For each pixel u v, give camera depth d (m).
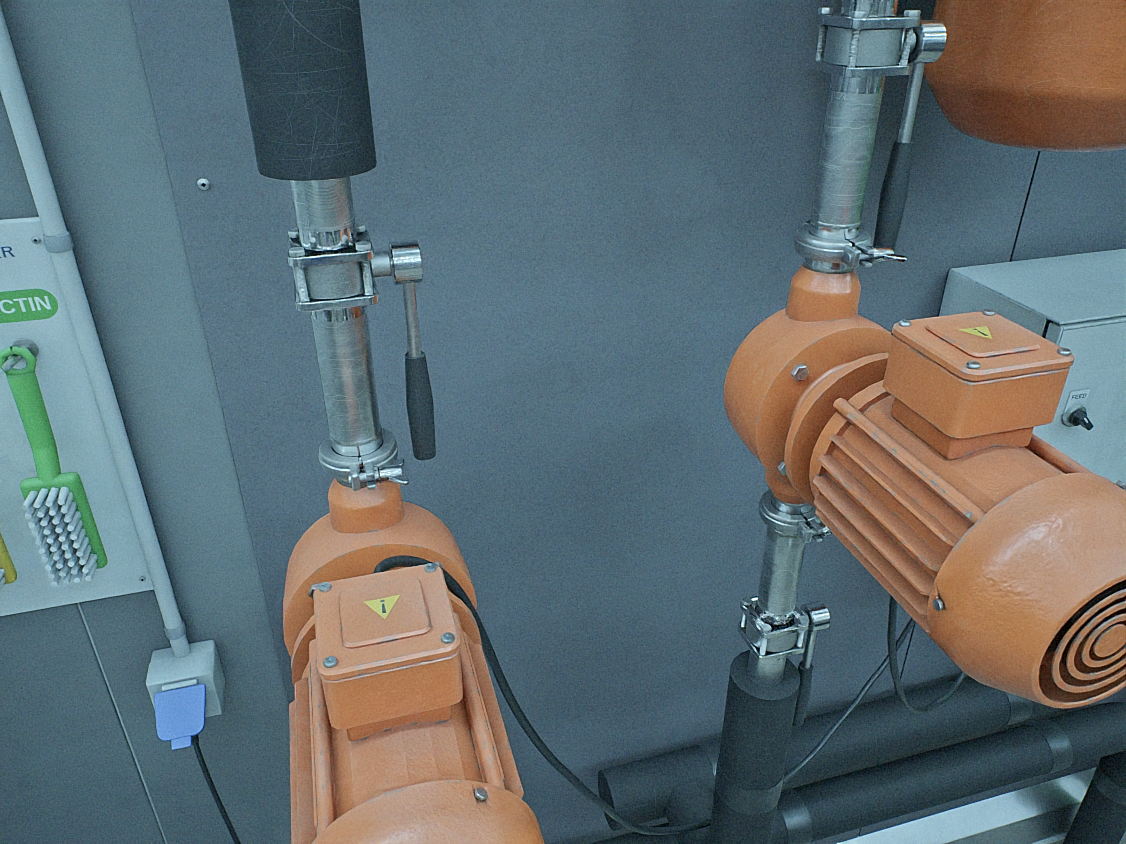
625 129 0.944
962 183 1.103
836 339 0.726
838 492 0.660
